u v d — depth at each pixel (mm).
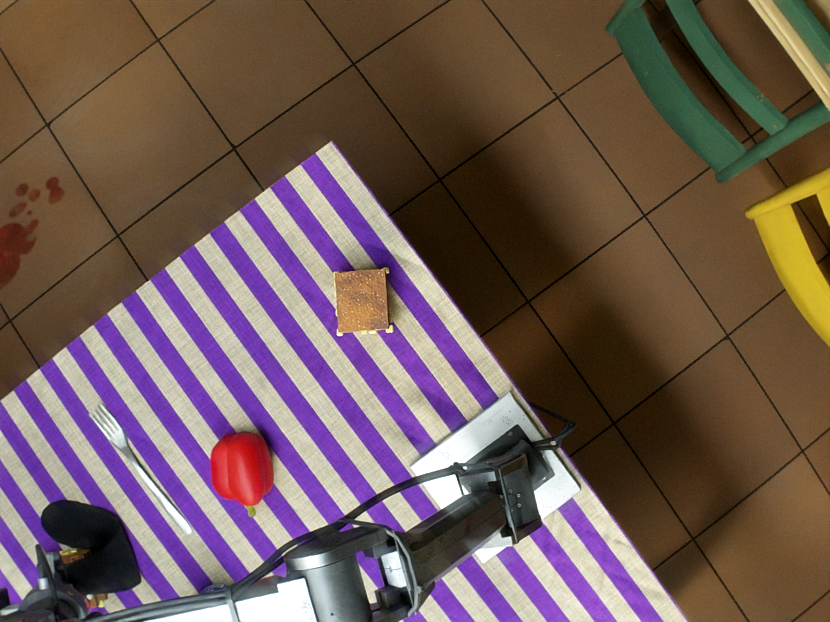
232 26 1902
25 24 1908
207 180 1891
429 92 1893
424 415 1068
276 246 1077
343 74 1896
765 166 1881
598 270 1876
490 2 1899
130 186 1891
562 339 1872
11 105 1901
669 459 1861
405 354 1071
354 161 1889
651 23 1706
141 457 1069
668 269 1875
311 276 1075
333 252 1076
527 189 1884
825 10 1115
